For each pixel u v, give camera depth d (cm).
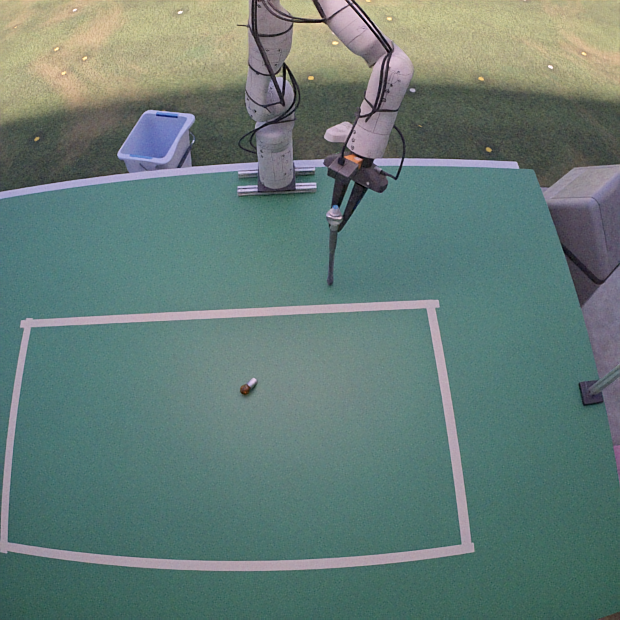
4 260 133.3
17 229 138.3
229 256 134.3
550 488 108.1
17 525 100.5
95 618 92.4
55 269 132.0
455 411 116.8
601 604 94.3
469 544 102.8
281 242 136.5
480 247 137.4
